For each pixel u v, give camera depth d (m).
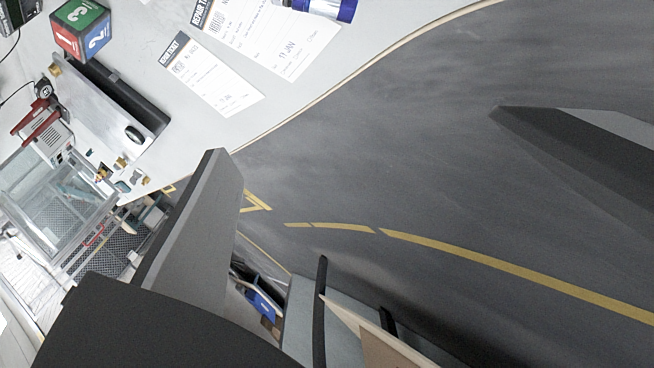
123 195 1.431
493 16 0.641
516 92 0.699
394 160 1.040
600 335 0.977
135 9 0.439
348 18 0.168
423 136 0.908
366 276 1.627
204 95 0.430
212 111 0.441
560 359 1.120
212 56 0.370
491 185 0.867
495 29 0.651
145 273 0.058
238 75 0.353
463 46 0.704
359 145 1.135
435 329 1.481
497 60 0.682
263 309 2.972
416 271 1.312
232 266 3.704
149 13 0.420
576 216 0.800
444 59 0.747
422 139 0.916
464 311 1.269
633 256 0.795
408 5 0.171
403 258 1.318
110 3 0.478
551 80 0.656
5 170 1.885
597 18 0.577
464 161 0.870
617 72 0.608
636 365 0.974
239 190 0.089
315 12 0.188
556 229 0.847
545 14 0.601
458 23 0.684
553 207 0.815
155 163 0.773
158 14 0.407
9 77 1.229
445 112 0.821
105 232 4.151
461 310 1.277
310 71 0.270
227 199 0.083
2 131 1.483
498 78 0.701
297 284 2.294
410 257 1.283
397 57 0.839
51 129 1.310
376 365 1.422
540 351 1.152
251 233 2.597
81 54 0.481
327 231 1.654
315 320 1.639
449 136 0.853
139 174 0.933
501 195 0.869
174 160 0.665
